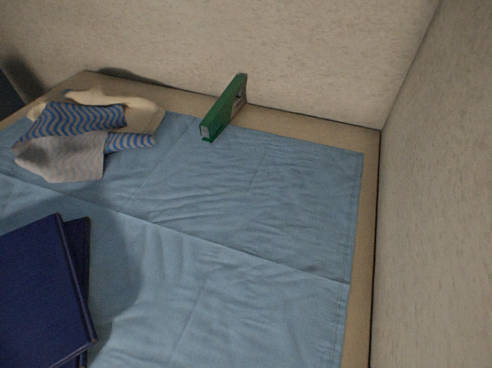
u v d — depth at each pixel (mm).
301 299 324
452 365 161
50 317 286
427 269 219
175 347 289
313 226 392
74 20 601
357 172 465
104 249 362
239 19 486
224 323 305
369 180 454
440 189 233
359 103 524
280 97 570
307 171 465
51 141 479
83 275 328
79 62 683
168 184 440
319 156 490
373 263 359
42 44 681
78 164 455
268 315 312
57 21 617
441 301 189
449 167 228
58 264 324
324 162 480
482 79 212
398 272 275
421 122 325
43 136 476
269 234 382
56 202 412
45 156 458
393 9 405
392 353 241
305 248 368
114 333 297
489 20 226
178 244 369
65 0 573
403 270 264
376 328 294
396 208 332
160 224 389
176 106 589
